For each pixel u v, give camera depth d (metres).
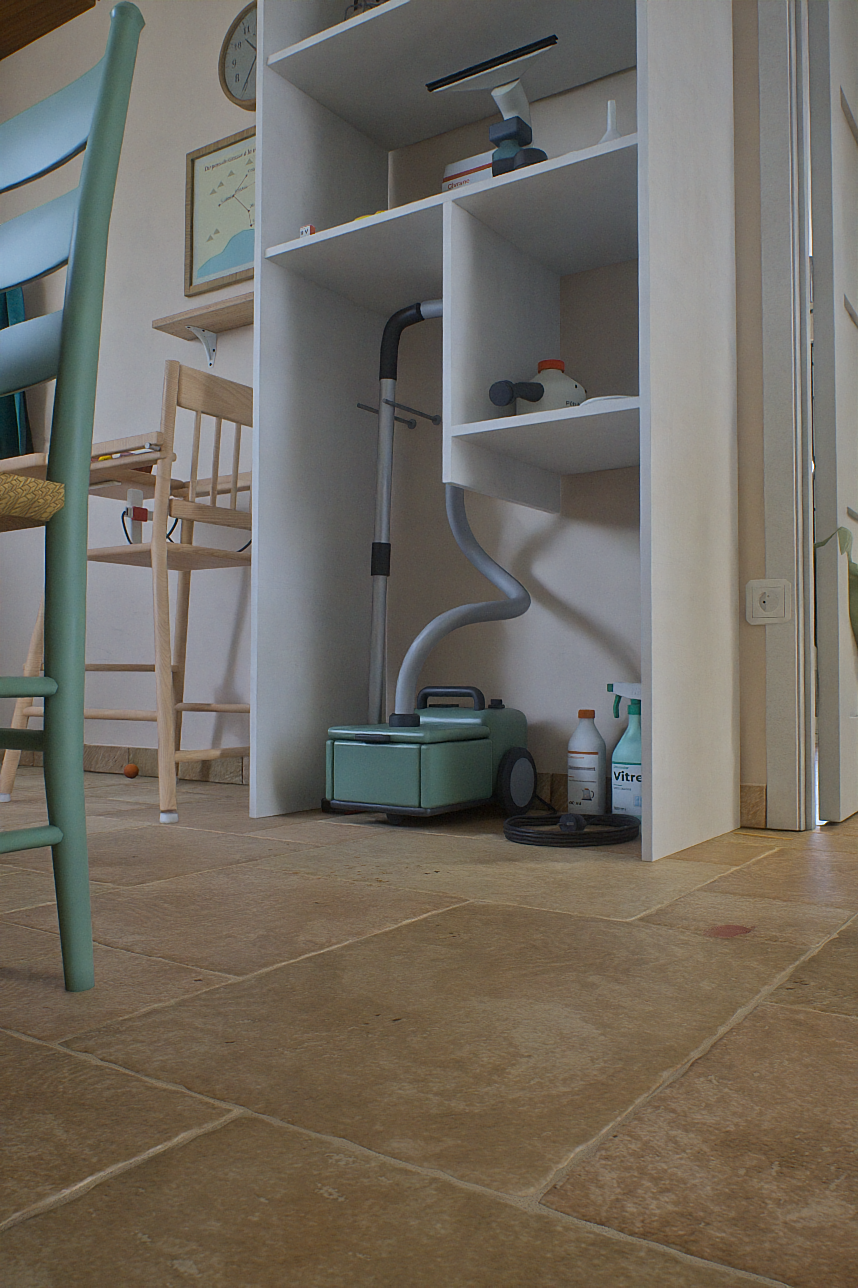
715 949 1.052
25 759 3.154
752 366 1.931
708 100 1.830
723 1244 0.502
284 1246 0.500
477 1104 0.669
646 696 1.564
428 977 0.952
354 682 2.279
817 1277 0.474
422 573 2.346
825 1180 0.566
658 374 1.604
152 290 2.902
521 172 1.727
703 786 1.742
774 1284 0.471
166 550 2.115
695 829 1.706
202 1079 0.708
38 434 3.185
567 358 2.153
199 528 2.765
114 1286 0.466
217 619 2.716
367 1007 0.865
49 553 0.899
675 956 1.025
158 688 2.020
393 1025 0.820
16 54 3.319
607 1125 0.638
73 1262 0.485
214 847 1.674
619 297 2.090
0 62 3.369
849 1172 0.575
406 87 2.151
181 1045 0.774
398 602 2.382
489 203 1.818
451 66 2.075
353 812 2.089
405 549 2.376
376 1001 0.881
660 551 1.597
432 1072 0.723
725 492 1.865
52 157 1.066
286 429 2.107
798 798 1.861
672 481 1.645
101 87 0.951
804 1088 0.694
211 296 2.765
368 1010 0.857
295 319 2.136
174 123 2.872
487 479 1.892
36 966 0.983
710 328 1.813
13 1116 0.646
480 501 2.264
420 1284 0.469
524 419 1.710
